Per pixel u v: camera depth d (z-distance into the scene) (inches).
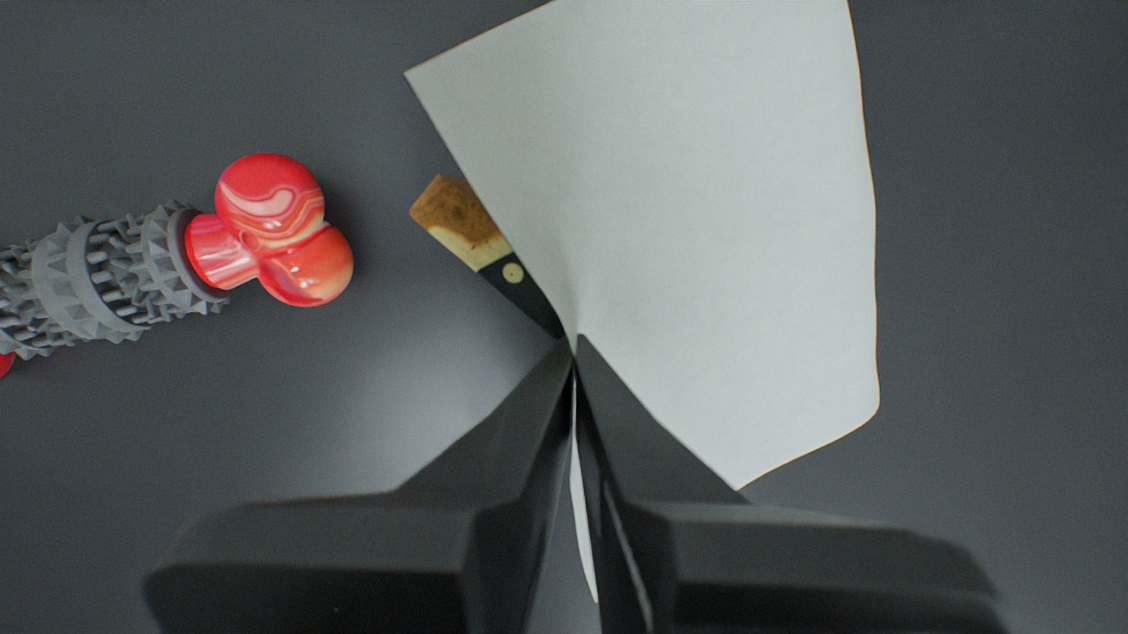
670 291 5.93
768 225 7.15
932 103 10.23
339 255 9.02
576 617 10.76
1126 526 10.98
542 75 4.95
